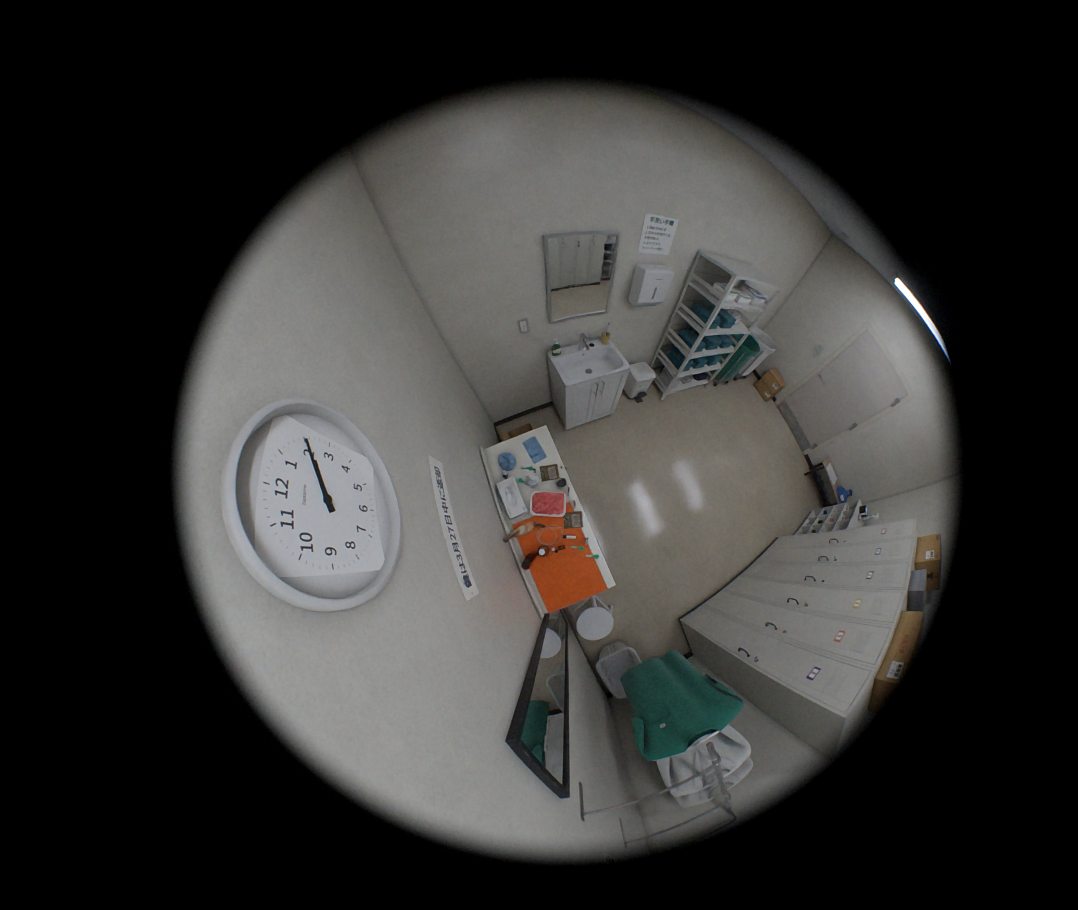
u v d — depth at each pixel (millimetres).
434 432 683
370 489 286
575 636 1615
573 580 1090
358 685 98
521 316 1222
